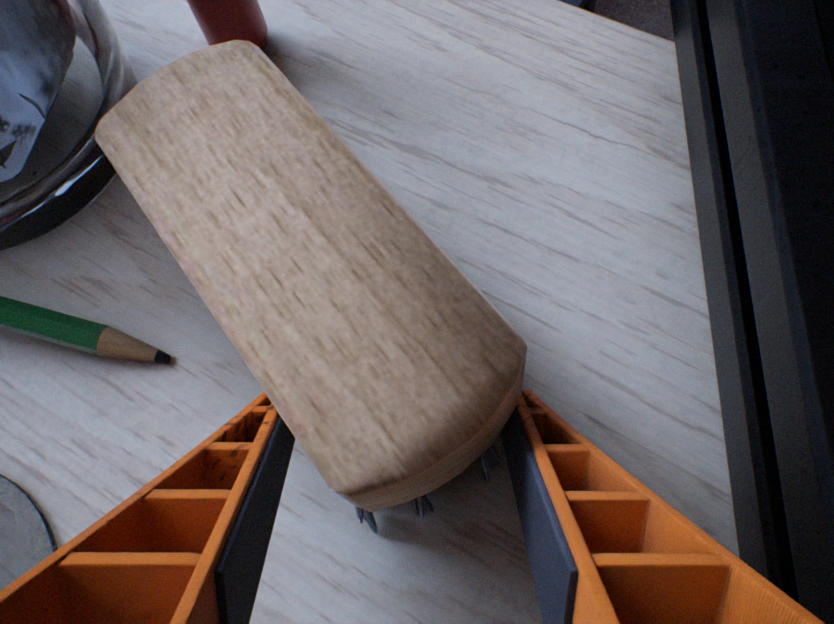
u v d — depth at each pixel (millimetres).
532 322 155
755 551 120
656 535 91
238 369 157
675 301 153
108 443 152
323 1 204
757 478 121
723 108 141
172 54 201
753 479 122
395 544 137
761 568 118
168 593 78
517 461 113
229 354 159
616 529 93
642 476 138
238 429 112
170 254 172
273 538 140
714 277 145
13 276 174
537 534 96
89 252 174
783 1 133
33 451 153
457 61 189
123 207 179
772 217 116
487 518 138
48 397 159
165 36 205
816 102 123
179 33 205
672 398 144
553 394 147
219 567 77
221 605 78
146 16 209
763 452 122
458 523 138
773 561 115
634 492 93
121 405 156
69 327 156
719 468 137
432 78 188
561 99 180
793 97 124
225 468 104
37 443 154
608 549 94
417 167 176
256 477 96
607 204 166
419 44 193
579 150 173
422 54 192
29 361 163
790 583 113
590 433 143
